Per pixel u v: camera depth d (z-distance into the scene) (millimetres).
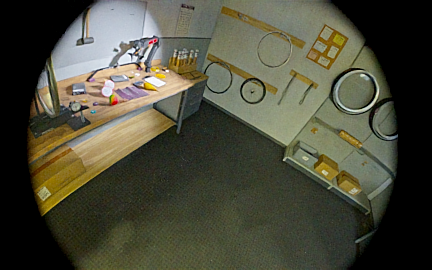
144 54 1882
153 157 2157
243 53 2839
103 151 1742
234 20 2618
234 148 2836
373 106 2213
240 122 3541
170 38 2090
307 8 2054
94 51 1323
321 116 2706
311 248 1898
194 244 1564
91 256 1190
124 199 1650
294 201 2394
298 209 2305
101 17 1177
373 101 2046
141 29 1615
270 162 2880
